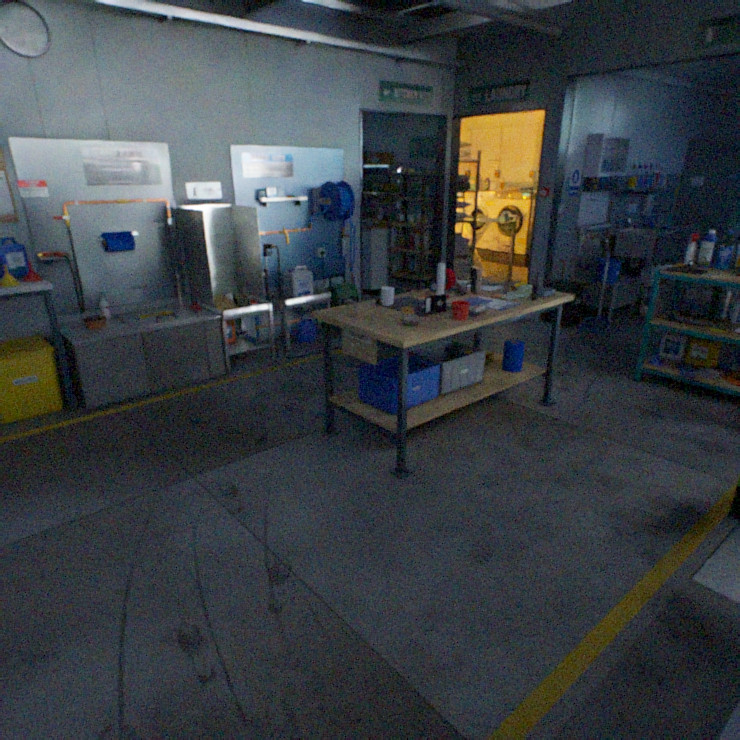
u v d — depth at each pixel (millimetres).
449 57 5952
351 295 5446
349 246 5744
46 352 3658
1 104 3570
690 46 4365
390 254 7140
